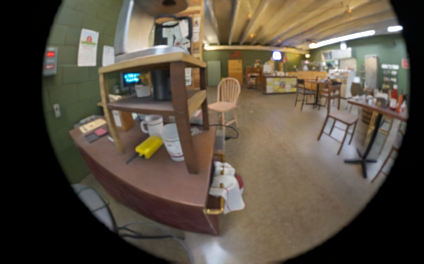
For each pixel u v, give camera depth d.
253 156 1.166
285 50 7.920
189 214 0.176
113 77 1.059
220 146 0.597
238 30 5.628
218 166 0.392
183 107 0.220
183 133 0.228
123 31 0.243
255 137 1.597
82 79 0.516
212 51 8.297
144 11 0.313
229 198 0.280
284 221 0.296
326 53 5.782
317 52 6.781
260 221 0.354
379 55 1.508
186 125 0.225
